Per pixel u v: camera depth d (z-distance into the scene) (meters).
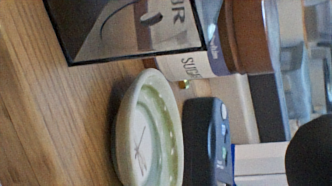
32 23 0.289
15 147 0.298
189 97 0.530
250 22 0.393
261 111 0.649
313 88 6.021
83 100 0.334
